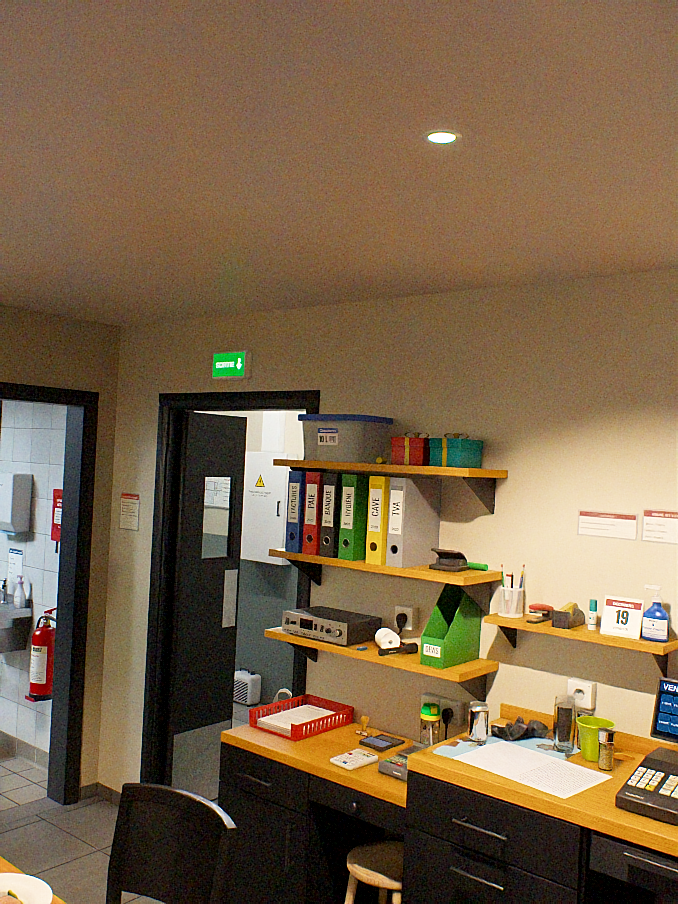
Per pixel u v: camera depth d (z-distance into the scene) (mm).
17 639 4919
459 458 2920
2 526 4996
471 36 1297
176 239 2617
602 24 1244
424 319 3275
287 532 3326
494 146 1735
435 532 3158
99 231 2566
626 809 2209
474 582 2865
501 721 2944
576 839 2209
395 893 2809
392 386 3360
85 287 3469
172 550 4258
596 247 2474
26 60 1450
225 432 4438
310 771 2926
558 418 2908
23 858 3762
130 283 3341
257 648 6357
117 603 4439
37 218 2453
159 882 2428
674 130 1612
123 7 1261
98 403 4424
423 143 1738
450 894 2441
